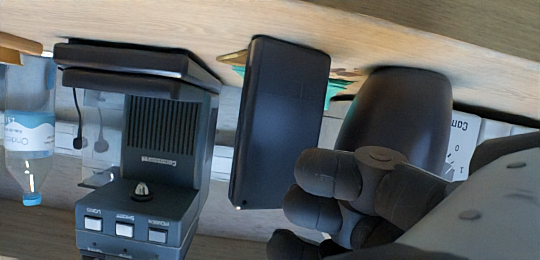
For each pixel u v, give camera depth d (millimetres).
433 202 66
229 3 109
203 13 127
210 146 472
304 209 107
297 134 174
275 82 161
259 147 165
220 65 318
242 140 163
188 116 393
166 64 228
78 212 290
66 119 701
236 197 167
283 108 166
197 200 406
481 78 153
